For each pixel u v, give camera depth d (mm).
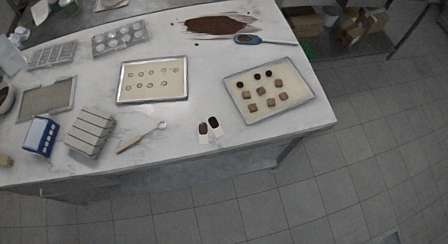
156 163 736
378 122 1769
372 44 1927
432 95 1911
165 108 808
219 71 881
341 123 1766
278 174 1588
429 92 1928
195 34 973
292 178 1573
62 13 1091
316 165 1612
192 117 793
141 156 728
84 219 1417
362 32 1802
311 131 806
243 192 1533
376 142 1685
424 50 2219
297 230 1407
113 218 1433
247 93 813
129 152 734
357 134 1721
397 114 1805
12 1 2219
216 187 1549
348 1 1342
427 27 2449
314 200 1496
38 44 997
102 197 1312
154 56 918
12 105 817
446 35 2417
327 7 1927
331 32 1973
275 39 963
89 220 1416
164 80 857
